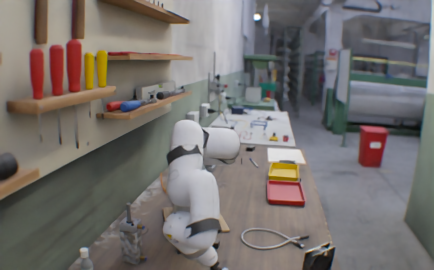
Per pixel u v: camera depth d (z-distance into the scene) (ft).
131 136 3.904
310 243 3.146
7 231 1.842
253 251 3.019
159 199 4.146
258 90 12.559
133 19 3.430
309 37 47.856
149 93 3.855
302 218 3.702
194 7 6.423
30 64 1.676
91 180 2.995
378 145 14.431
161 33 4.376
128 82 3.479
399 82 20.332
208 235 2.134
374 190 11.920
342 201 10.982
